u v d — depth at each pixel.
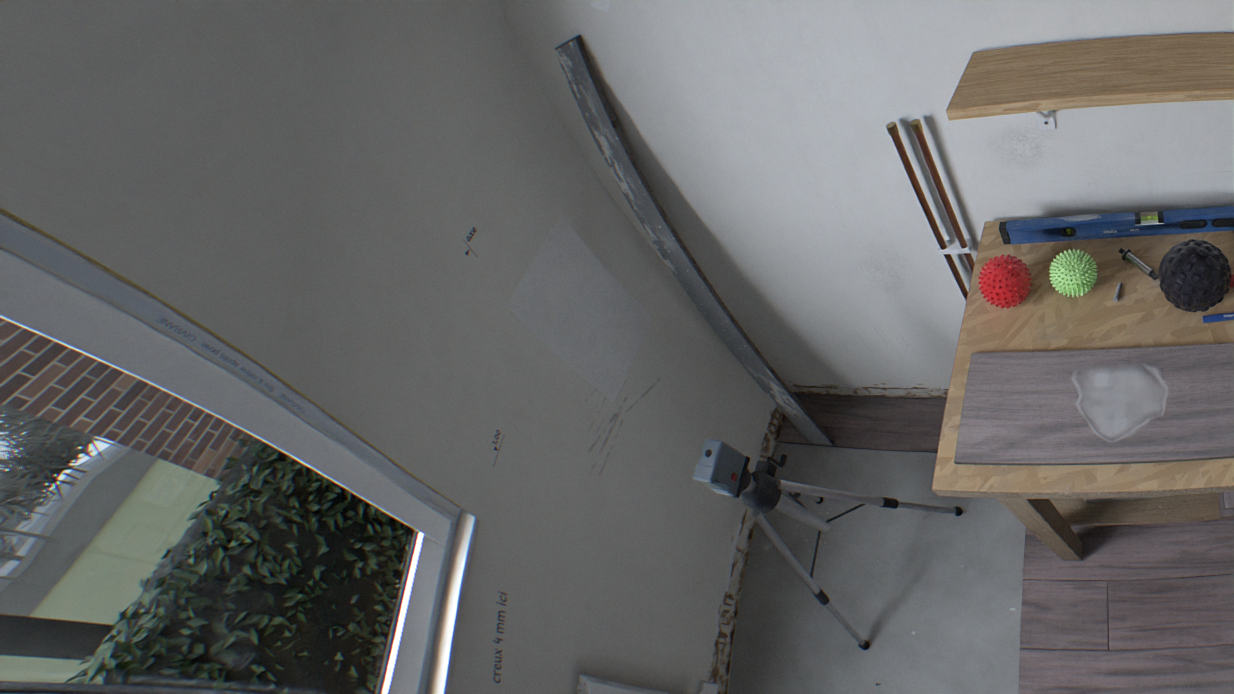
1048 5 0.788
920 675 1.173
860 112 0.909
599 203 0.944
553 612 0.545
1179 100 0.719
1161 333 0.920
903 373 1.649
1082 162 1.034
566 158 0.822
